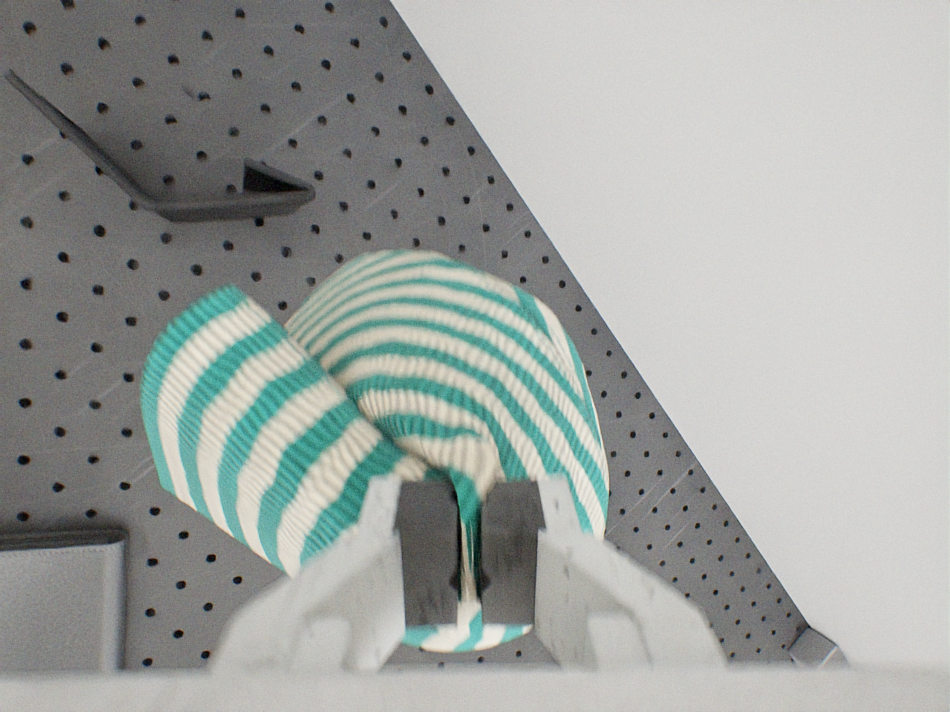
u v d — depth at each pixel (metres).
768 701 0.051
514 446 0.121
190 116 0.373
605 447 0.526
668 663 0.064
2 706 0.051
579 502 0.139
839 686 0.053
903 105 0.196
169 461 0.146
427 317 0.151
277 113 0.391
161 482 0.162
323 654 0.065
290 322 0.251
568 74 0.315
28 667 0.363
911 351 0.267
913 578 0.409
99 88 0.355
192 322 0.125
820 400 0.346
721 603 0.606
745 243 0.301
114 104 0.358
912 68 0.186
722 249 0.318
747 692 0.052
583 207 0.400
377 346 0.142
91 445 0.380
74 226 0.360
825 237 0.259
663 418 0.545
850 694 0.052
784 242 0.280
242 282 0.398
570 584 0.081
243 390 0.120
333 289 0.220
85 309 0.368
